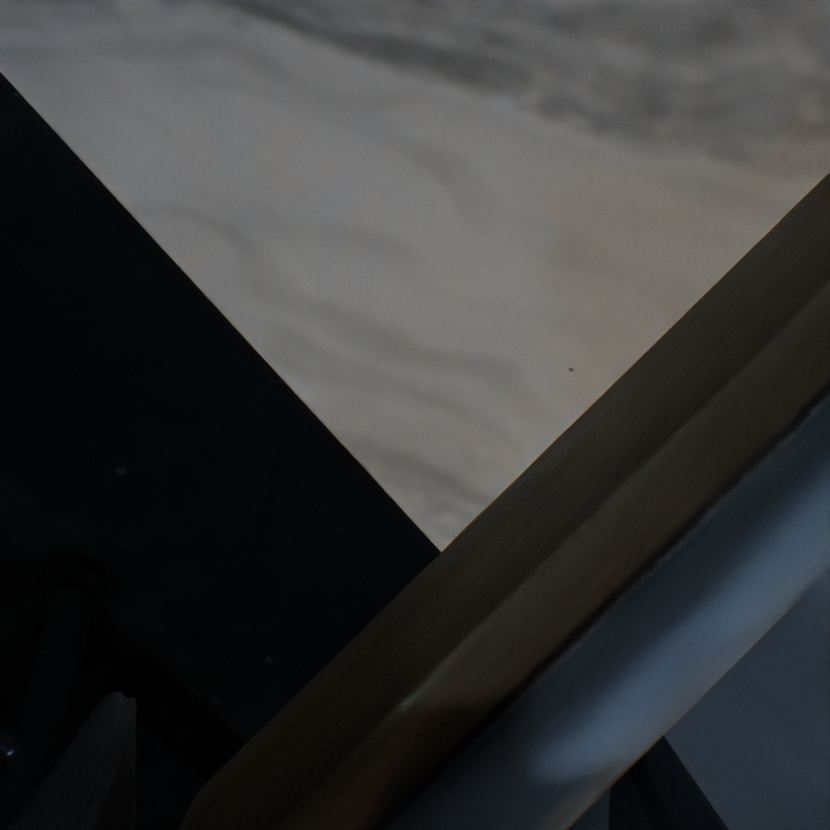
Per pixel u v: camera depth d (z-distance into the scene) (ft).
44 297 5.236
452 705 0.696
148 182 1.280
